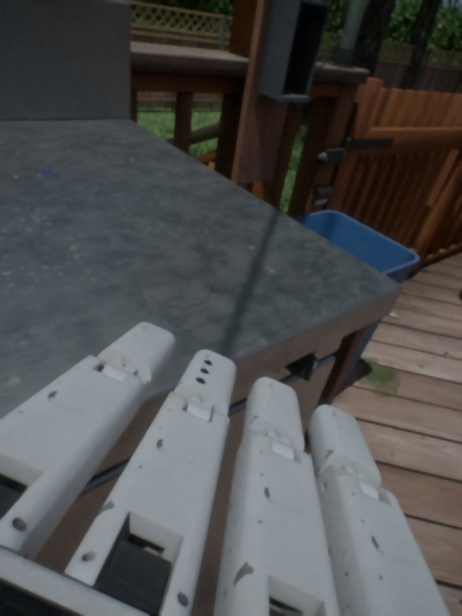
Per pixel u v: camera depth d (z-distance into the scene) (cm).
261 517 6.3
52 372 26.9
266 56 93.1
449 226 235.2
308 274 42.1
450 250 259.0
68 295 33.6
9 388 25.4
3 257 36.5
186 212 49.8
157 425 7.4
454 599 103.1
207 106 777.7
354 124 134.4
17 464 5.3
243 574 5.3
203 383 9.9
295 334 34.2
